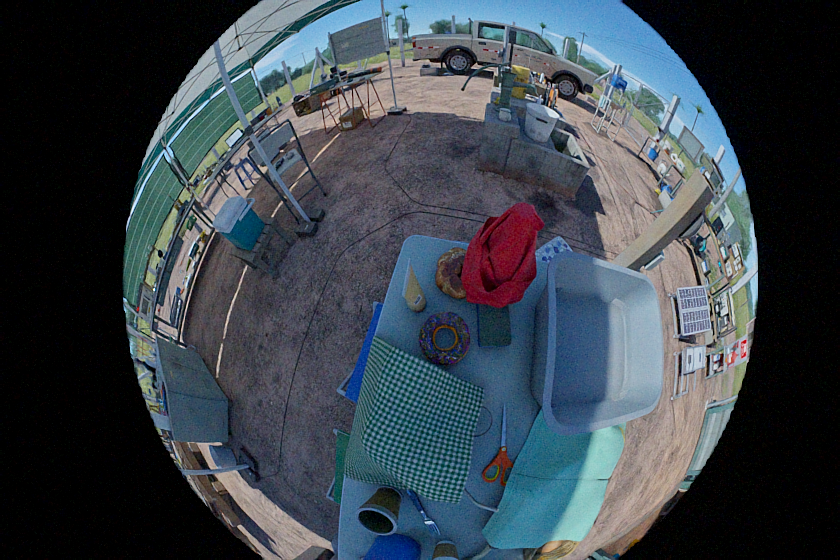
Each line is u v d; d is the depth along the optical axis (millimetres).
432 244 493
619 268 308
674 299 1059
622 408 224
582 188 1602
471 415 294
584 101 3783
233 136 1291
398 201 1497
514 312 419
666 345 897
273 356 1008
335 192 1599
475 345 394
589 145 2091
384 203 1496
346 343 1068
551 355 254
